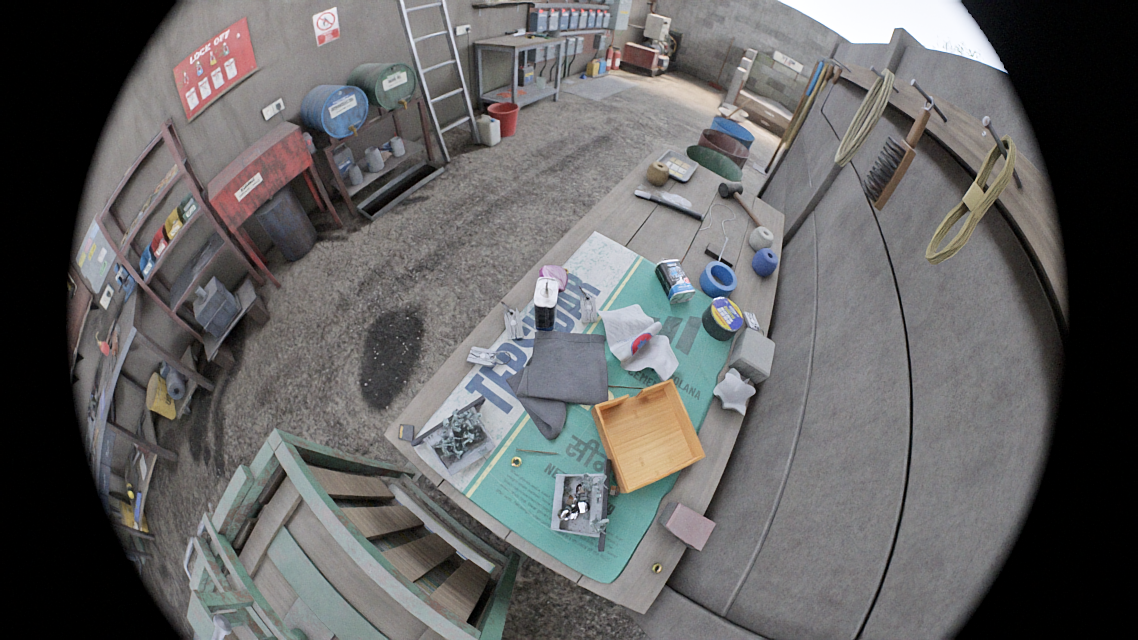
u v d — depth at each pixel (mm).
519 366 666
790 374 691
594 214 942
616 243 883
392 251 1805
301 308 1519
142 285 494
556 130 2778
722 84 4936
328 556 387
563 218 2074
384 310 1583
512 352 681
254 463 382
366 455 1180
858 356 436
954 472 107
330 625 283
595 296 779
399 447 545
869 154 582
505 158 2426
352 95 1327
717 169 1805
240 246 1435
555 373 641
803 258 948
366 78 1442
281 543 356
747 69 3589
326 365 1369
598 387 639
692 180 1131
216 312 1034
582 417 622
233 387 1160
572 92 3456
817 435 453
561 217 2078
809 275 840
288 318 1470
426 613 324
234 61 584
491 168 2333
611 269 830
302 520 412
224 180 887
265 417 1139
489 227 1971
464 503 509
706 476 572
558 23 2790
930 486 138
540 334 703
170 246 677
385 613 350
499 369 657
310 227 1713
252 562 285
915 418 221
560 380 636
